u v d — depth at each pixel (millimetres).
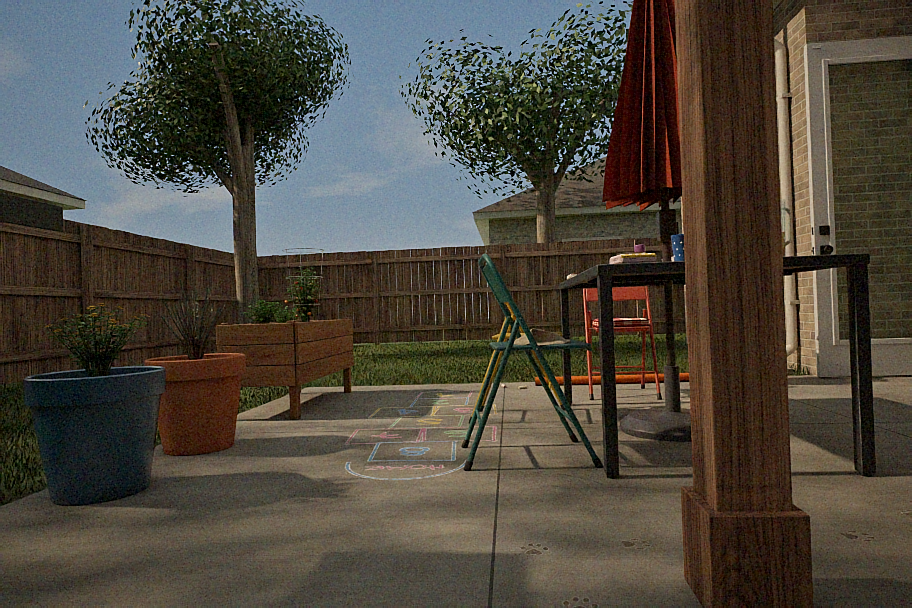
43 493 2066
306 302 4295
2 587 1332
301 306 4290
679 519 1597
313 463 2347
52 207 1457
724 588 1073
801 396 3517
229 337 3357
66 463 1892
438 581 1283
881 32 4325
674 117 2544
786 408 1083
